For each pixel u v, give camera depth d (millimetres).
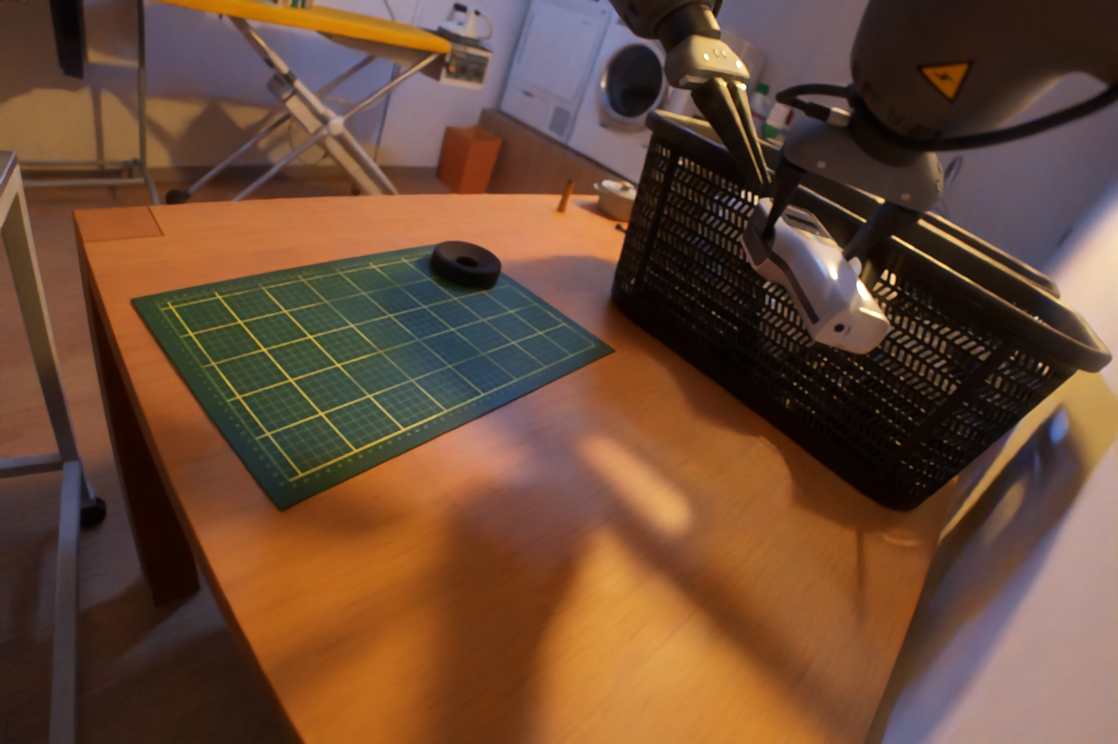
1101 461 411
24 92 1786
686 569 449
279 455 409
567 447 530
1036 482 514
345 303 603
